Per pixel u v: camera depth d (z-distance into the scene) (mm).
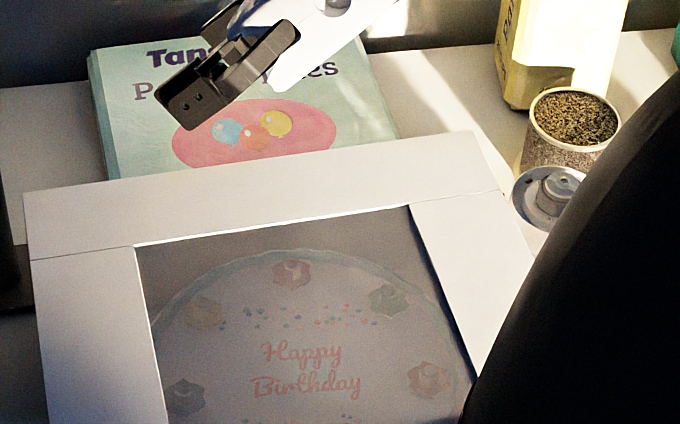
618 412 238
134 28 1078
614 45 1021
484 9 1138
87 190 800
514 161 1025
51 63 1086
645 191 242
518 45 1017
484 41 1164
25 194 795
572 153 1035
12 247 887
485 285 760
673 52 1127
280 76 711
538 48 1010
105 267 756
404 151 838
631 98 1087
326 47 693
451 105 1069
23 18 1049
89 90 1062
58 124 1032
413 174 823
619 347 239
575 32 1002
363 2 673
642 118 257
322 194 807
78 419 680
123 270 755
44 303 735
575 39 1006
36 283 745
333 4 690
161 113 986
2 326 885
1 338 878
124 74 1016
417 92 1079
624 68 1115
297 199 803
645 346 235
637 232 241
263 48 691
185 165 947
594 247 251
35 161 1001
